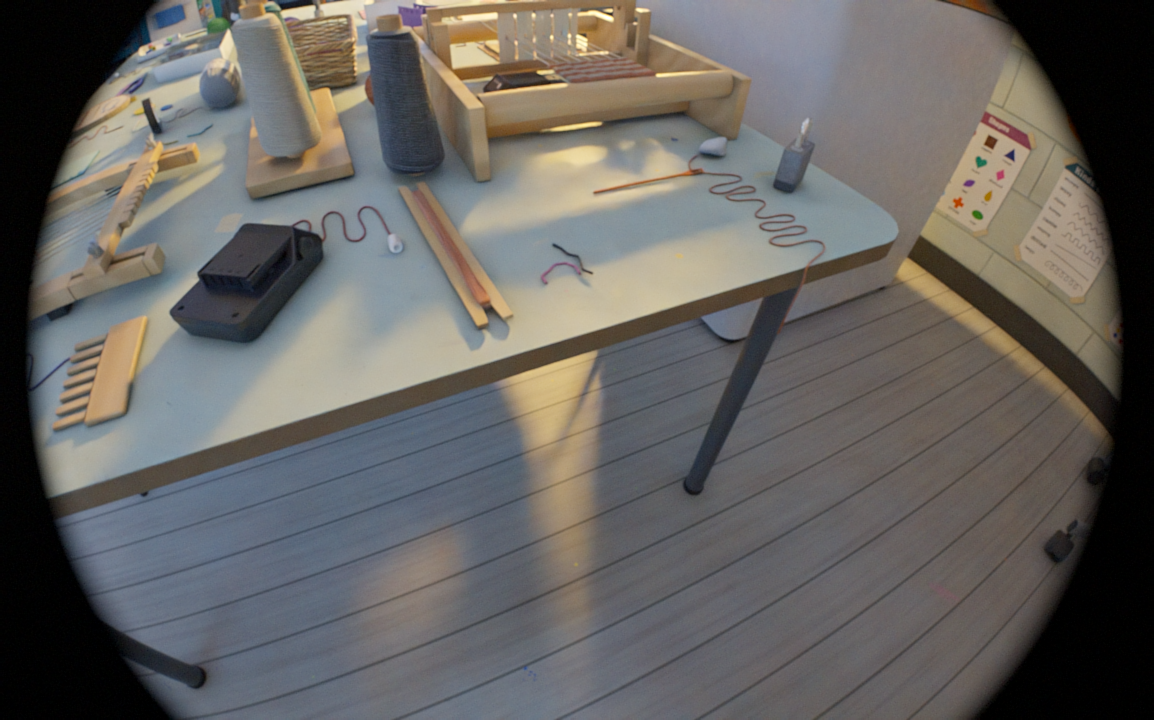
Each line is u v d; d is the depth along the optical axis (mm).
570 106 530
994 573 873
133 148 633
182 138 645
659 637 811
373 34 429
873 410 1174
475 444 1078
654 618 834
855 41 754
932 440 1111
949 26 811
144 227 471
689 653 793
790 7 779
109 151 635
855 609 840
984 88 999
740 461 1066
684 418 1144
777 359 1289
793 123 873
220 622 783
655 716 724
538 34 699
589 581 878
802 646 798
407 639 794
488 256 438
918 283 1559
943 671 749
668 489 1014
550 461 1053
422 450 1063
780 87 865
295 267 387
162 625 761
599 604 850
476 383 357
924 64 860
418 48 453
